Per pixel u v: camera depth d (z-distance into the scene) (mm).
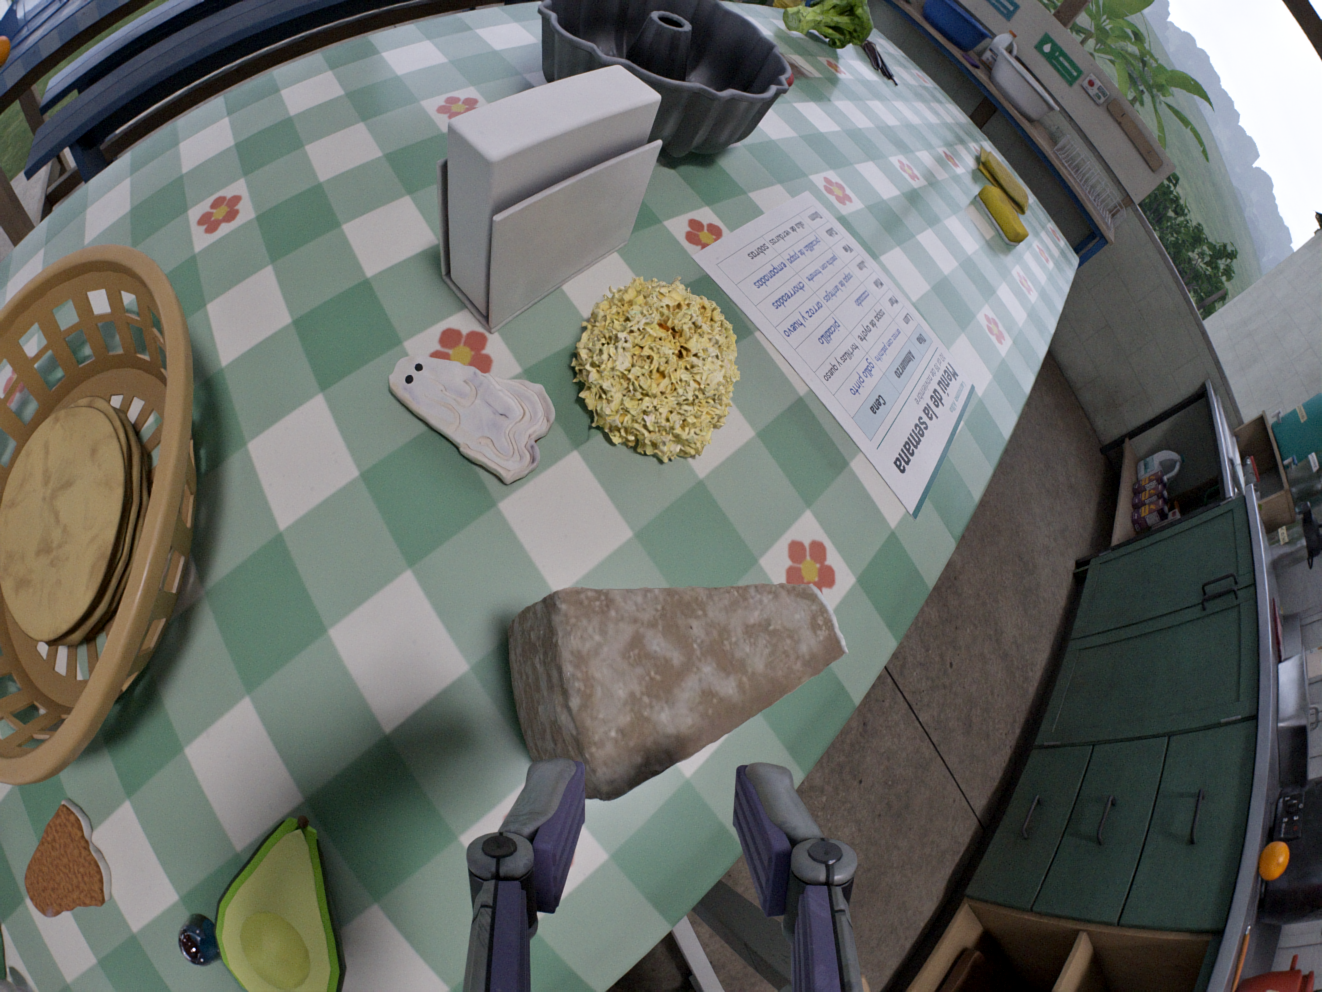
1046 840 869
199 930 133
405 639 240
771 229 439
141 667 164
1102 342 1924
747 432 352
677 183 422
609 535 296
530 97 226
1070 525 1758
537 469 294
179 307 170
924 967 853
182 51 630
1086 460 2011
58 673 143
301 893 153
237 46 794
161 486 145
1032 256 720
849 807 1053
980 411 468
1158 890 489
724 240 411
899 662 1227
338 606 233
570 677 148
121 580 173
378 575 246
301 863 159
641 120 267
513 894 60
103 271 160
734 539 321
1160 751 737
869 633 333
